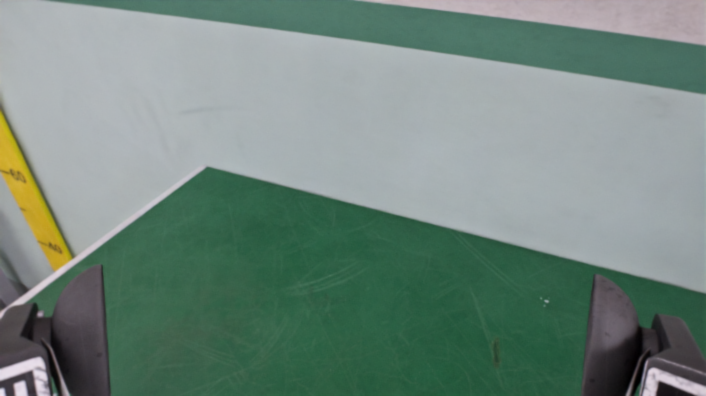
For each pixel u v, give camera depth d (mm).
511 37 370
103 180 723
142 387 316
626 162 393
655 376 84
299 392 320
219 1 454
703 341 377
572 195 431
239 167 584
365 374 336
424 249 469
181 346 348
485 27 374
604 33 343
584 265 459
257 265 435
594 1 333
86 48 564
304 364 341
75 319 98
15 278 1154
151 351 343
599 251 455
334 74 453
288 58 462
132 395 310
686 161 373
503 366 348
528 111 401
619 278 444
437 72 412
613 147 390
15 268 1111
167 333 358
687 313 406
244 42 471
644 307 410
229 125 548
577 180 420
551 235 466
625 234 433
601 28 342
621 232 434
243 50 477
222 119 546
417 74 420
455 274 438
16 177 801
